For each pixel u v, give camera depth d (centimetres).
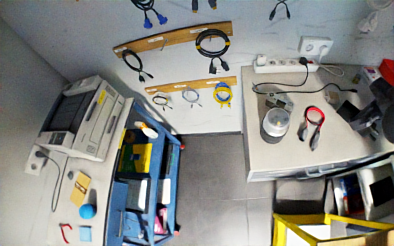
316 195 110.2
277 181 121.8
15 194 29.8
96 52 55.0
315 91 57.1
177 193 125.7
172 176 122.2
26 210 32.8
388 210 59.5
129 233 73.6
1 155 27.0
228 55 64.7
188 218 113.8
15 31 29.6
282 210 109.0
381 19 39.3
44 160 49.5
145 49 56.2
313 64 60.4
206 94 90.8
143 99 92.7
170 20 47.9
